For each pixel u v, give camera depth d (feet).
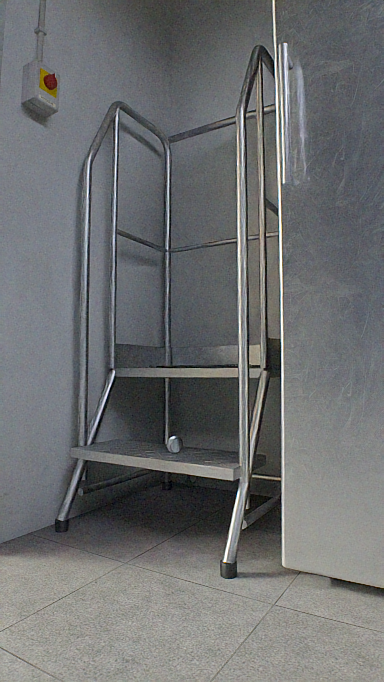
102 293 5.340
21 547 3.936
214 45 6.411
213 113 6.358
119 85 5.715
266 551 3.886
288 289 3.350
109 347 5.133
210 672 2.272
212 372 4.452
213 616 2.829
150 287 6.183
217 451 4.344
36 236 4.509
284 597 3.067
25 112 4.412
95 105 5.312
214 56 6.401
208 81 6.432
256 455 4.130
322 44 3.297
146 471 5.569
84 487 4.683
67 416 4.798
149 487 6.011
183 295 6.461
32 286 4.451
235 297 6.023
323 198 3.243
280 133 3.445
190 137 6.545
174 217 6.617
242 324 3.753
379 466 2.949
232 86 6.216
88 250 4.794
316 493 3.158
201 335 6.269
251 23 6.106
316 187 3.275
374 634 2.586
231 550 3.428
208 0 6.511
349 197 3.145
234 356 5.626
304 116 3.349
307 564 3.160
